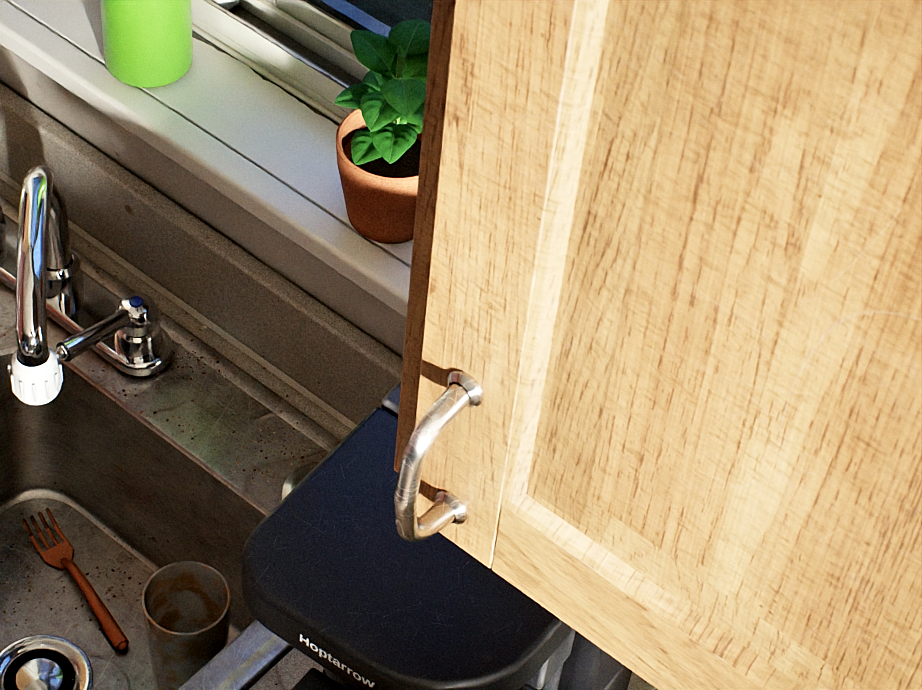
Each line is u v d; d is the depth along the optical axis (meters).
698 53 0.732
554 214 0.842
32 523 1.818
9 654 1.723
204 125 1.625
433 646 1.176
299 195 1.581
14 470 1.815
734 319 0.803
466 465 0.997
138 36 1.602
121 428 1.708
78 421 1.753
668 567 0.939
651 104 0.767
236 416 1.687
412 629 1.183
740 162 0.750
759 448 0.839
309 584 1.198
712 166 0.761
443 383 0.968
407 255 1.546
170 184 1.709
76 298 1.738
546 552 0.994
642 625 0.974
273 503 1.629
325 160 1.609
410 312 0.989
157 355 1.702
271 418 1.688
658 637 0.971
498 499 0.995
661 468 0.893
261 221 1.646
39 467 1.822
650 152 0.781
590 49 0.775
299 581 1.199
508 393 0.936
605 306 0.857
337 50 1.655
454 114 0.845
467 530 1.032
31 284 1.477
